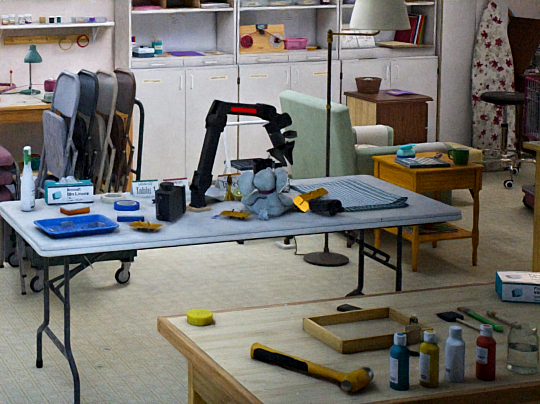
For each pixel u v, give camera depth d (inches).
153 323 222.87
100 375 197.25
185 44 348.00
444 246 275.28
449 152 277.83
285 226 182.43
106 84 252.28
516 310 127.26
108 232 178.78
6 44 331.88
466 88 360.17
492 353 107.37
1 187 241.63
